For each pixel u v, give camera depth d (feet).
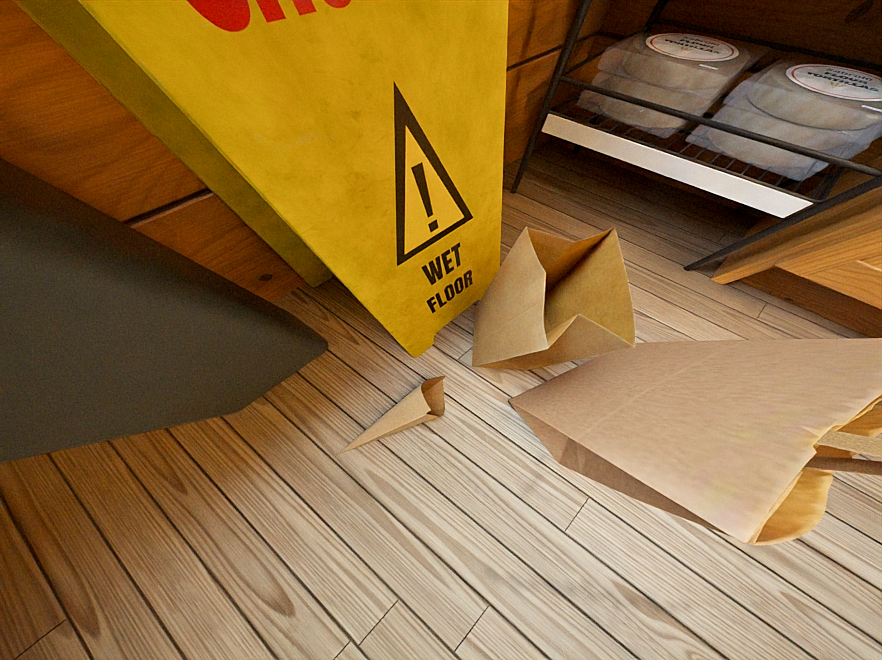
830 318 1.545
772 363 0.674
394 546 1.035
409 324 1.043
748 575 1.012
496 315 0.979
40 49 0.515
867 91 0.989
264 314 0.874
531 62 1.463
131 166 0.724
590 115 2.046
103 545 1.022
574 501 1.114
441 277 0.953
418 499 1.108
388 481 1.137
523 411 1.246
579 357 0.764
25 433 0.558
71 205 0.528
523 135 2.017
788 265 1.314
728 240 1.845
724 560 1.031
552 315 1.075
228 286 0.896
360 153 0.444
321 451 1.187
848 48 1.225
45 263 0.367
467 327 1.492
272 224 0.926
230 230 1.049
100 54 0.398
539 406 1.058
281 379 1.287
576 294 0.882
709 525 0.439
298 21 0.295
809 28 1.240
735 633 0.938
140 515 1.068
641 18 1.507
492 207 0.861
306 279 1.436
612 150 1.375
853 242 1.103
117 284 0.452
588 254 0.825
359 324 1.489
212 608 0.946
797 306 1.595
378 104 0.411
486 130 0.606
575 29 1.091
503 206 1.972
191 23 0.250
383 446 1.200
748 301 1.606
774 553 1.044
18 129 0.566
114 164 0.700
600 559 1.027
